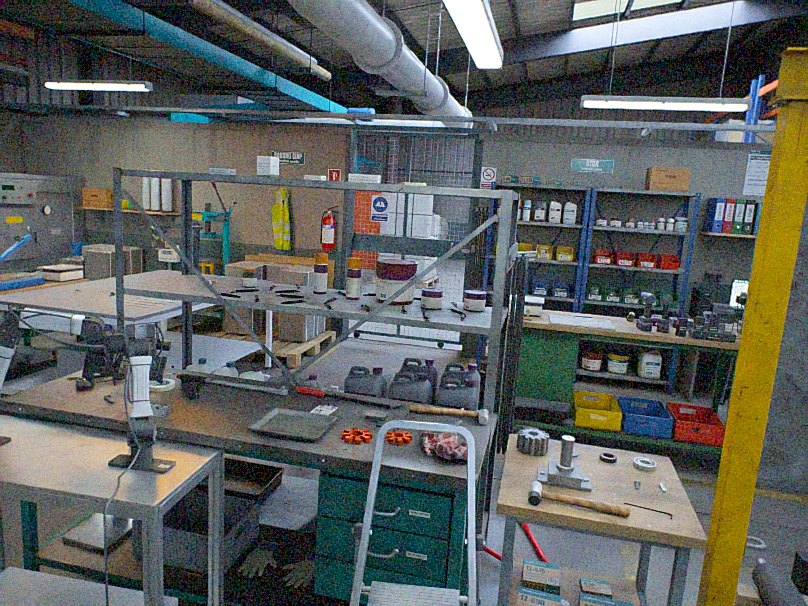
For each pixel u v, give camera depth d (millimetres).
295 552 2473
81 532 2483
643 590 2341
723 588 2223
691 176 5685
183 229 3200
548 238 6092
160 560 1698
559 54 11557
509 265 2312
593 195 5498
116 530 2513
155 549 1667
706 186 5668
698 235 5752
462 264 15950
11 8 3709
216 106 7952
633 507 1900
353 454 1929
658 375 5680
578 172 5922
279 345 5978
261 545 2478
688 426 3917
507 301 2867
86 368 2093
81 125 7189
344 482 1965
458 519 1883
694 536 1751
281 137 6606
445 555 1919
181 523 2610
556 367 4072
